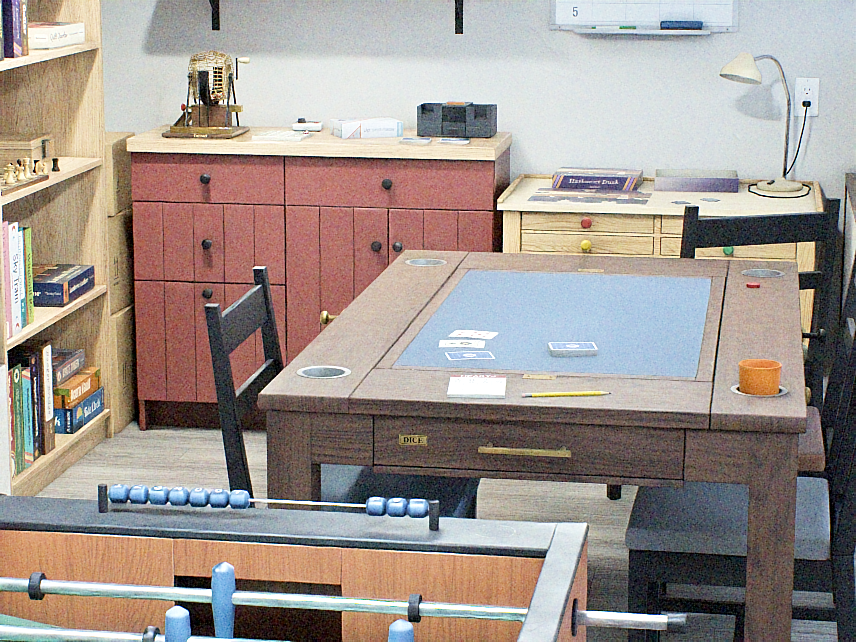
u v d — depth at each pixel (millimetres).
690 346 4020
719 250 5780
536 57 6288
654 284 4646
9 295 5412
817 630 4652
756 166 6246
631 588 3865
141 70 6500
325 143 6027
